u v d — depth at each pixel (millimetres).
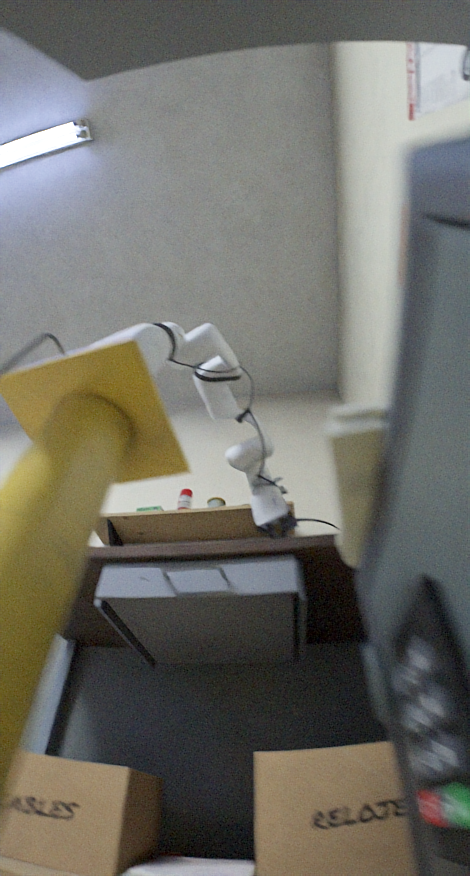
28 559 258
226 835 708
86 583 906
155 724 970
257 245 1933
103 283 2061
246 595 726
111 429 425
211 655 970
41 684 230
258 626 839
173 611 796
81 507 331
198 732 943
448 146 121
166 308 2164
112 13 125
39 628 238
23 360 2370
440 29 159
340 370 2307
